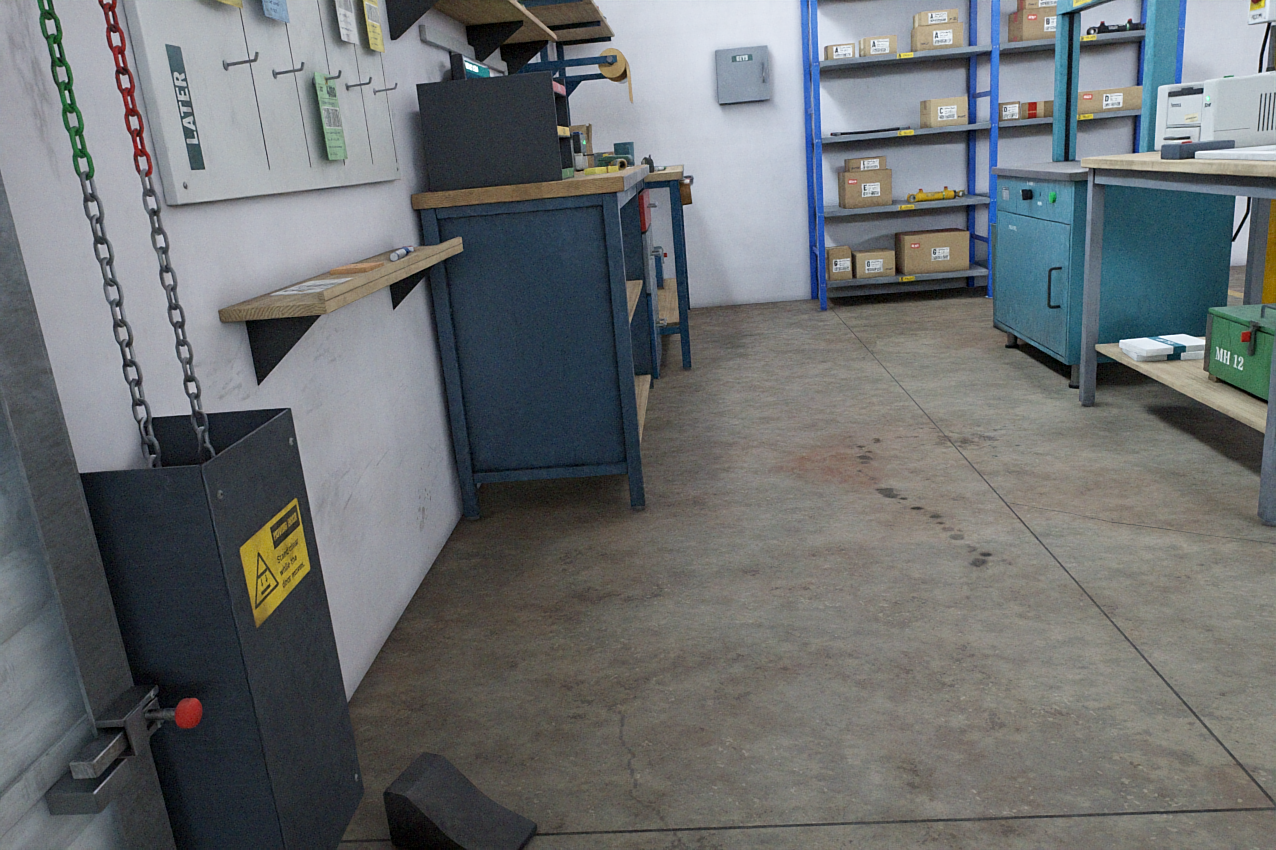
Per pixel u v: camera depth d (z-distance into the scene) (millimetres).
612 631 2000
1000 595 2004
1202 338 3117
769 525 2475
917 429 3150
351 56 2029
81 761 884
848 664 1796
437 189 2465
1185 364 2827
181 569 1017
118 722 927
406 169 2436
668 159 5674
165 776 1092
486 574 2334
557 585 2238
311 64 1806
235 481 1049
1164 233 3249
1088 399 3220
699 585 2173
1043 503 2458
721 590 2139
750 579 2180
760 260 5809
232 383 1459
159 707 991
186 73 1348
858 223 5716
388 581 2091
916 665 1772
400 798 1383
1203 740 1492
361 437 1988
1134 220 3243
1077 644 1793
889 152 5595
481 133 2420
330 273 1797
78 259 1114
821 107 5546
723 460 3016
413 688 1849
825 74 5495
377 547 2037
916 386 3672
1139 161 2662
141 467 1210
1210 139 2636
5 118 1010
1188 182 2456
